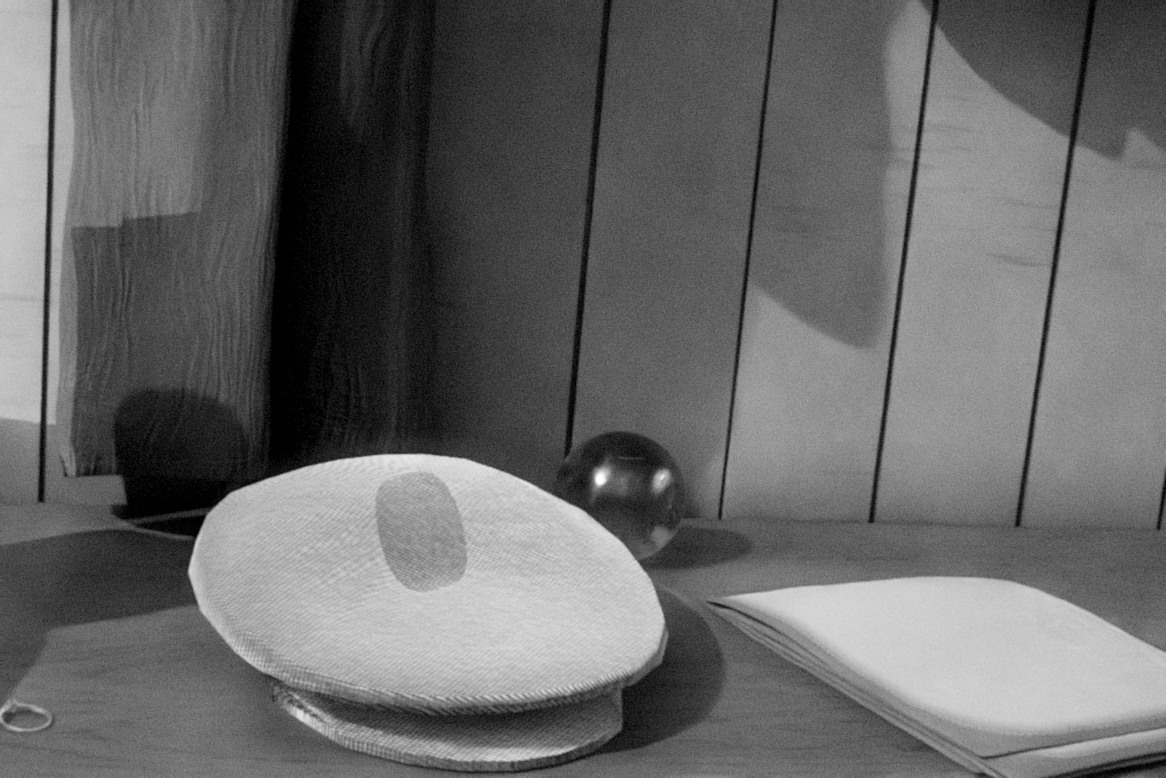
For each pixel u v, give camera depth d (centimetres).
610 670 68.4
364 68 81.6
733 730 71.8
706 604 86.6
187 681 71.7
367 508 77.5
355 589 73.0
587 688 67.0
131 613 78.9
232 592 70.9
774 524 103.1
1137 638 86.0
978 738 70.9
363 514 77.2
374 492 78.4
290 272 84.2
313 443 85.7
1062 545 104.2
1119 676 79.4
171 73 82.8
